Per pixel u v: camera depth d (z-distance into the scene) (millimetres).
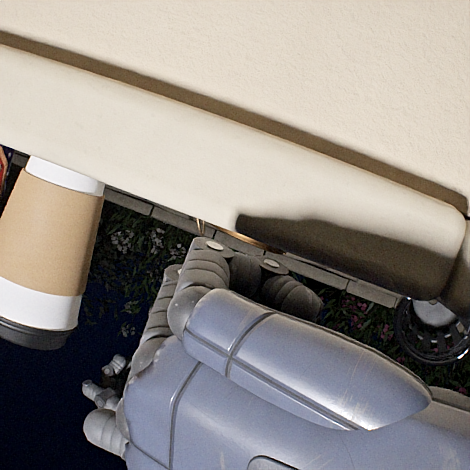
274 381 135
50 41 247
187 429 143
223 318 142
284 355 135
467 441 118
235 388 141
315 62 239
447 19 233
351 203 213
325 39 238
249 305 146
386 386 129
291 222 215
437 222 211
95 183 317
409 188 219
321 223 214
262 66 241
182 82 244
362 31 237
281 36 239
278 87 241
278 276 189
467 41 233
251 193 215
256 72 241
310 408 132
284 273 191
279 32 239
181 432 145
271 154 214
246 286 188
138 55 245
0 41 249
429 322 744
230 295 148
